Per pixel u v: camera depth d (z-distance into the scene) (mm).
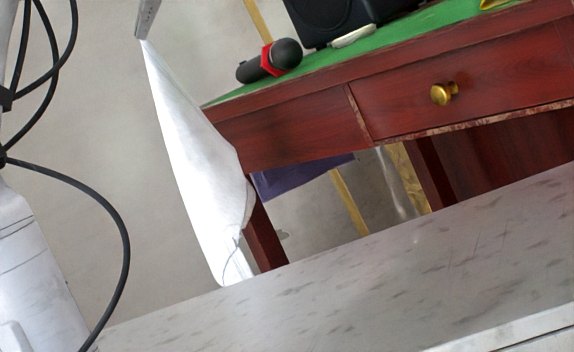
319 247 2656
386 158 2797
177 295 2439
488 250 919
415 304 865
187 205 1561
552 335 731
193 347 1028
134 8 2461
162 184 2450
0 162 1101
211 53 2556
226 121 1760
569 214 915
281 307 1032
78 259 2323
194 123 1550
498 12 1159
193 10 2543
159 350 1071
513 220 973
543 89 1194
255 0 2638
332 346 854
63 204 2319
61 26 2361
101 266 2349
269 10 2656
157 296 2412
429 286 895
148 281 2405
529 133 1933
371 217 2750
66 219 2319
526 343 738
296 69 1686
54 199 2309
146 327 1190
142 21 1519
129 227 2395
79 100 2365
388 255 1046
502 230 958
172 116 1537
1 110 1024
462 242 977
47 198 2301
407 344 784
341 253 1135
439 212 1122
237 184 1555
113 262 2366
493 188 2071
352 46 1642
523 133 1945
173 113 1538
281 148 1667
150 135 2448
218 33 2572
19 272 1017
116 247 2373
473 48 1252
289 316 990
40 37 2332
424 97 1357
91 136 2371
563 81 1166
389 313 872
